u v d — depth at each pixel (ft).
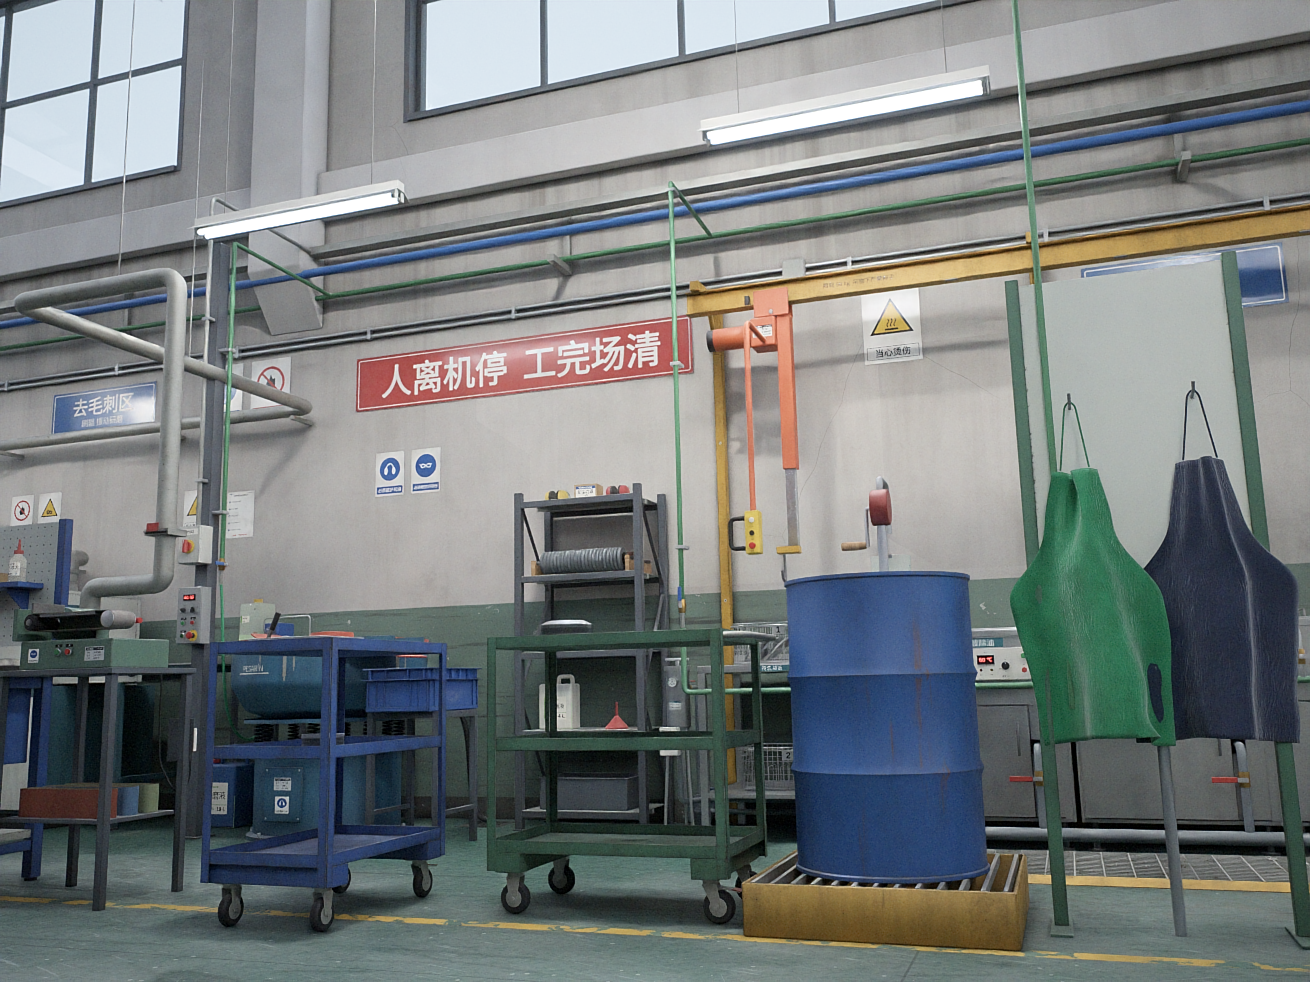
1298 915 10.144
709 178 20.804
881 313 19.894
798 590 11.577
